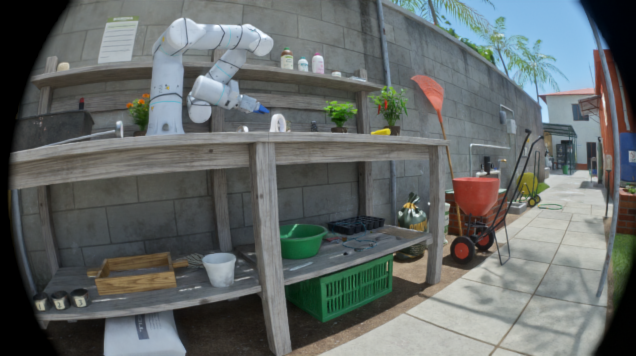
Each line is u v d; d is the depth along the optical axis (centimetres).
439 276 162.2
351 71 202.4
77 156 62.2
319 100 183.6
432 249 160.3
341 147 121.0
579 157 1505.9
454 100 291.0
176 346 84.9
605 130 458.4
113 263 98.5
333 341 111.4
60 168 58.3
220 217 145.3
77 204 104.2
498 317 108.8
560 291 113.1
